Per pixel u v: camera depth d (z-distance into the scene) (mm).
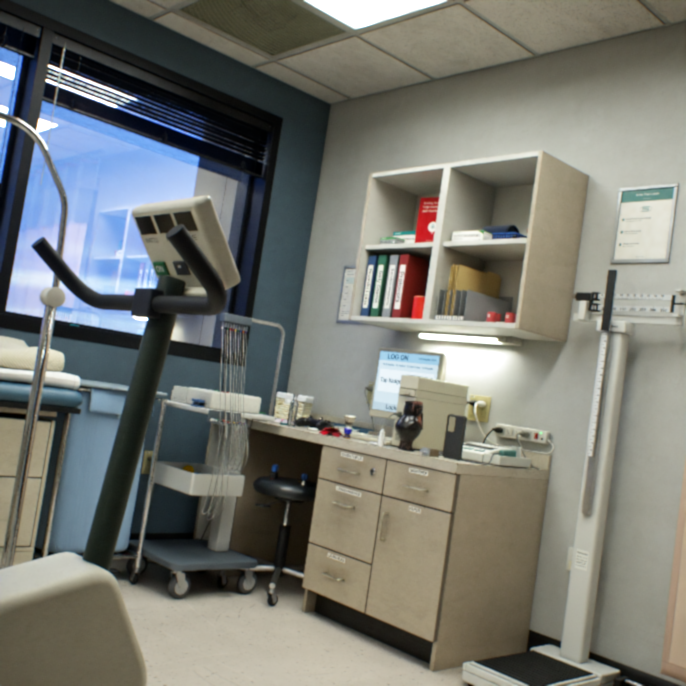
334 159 4666
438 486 3015
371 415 3921
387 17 3571
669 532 2981
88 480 3339
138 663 1365
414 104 4265
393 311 3723
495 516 3133
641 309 3064
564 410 3365
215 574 3888
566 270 3368
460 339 3701
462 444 3107
